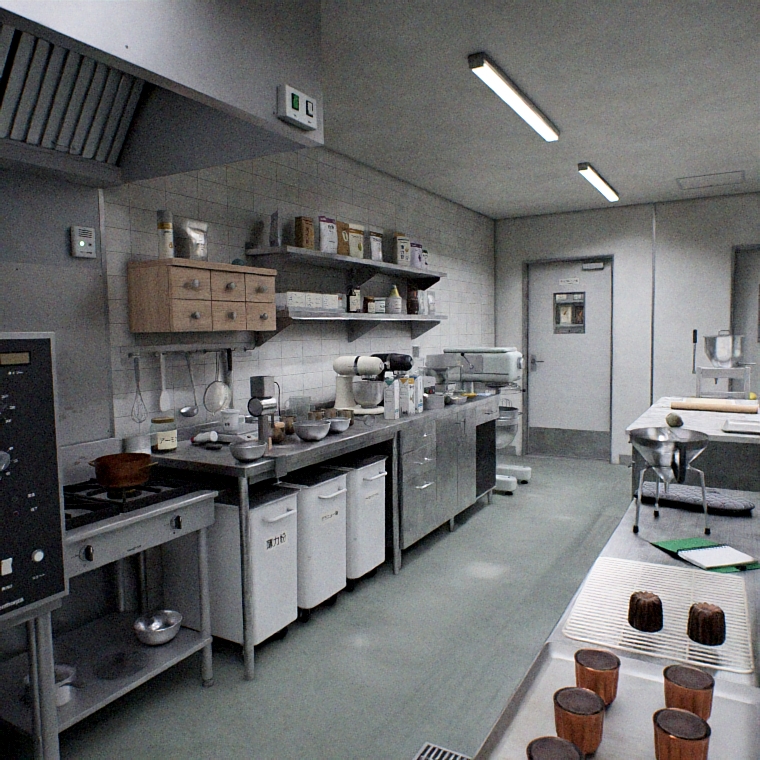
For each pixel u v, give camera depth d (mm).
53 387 1528
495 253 6636
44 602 1520
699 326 5725
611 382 6135
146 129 2403
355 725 2148
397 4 2212
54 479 1534
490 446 4851
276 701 2295
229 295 2846
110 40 1335
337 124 3490
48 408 1516
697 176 4823
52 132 2207
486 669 2488
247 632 2419
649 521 1606
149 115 2390
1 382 1418
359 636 2776
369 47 2546
